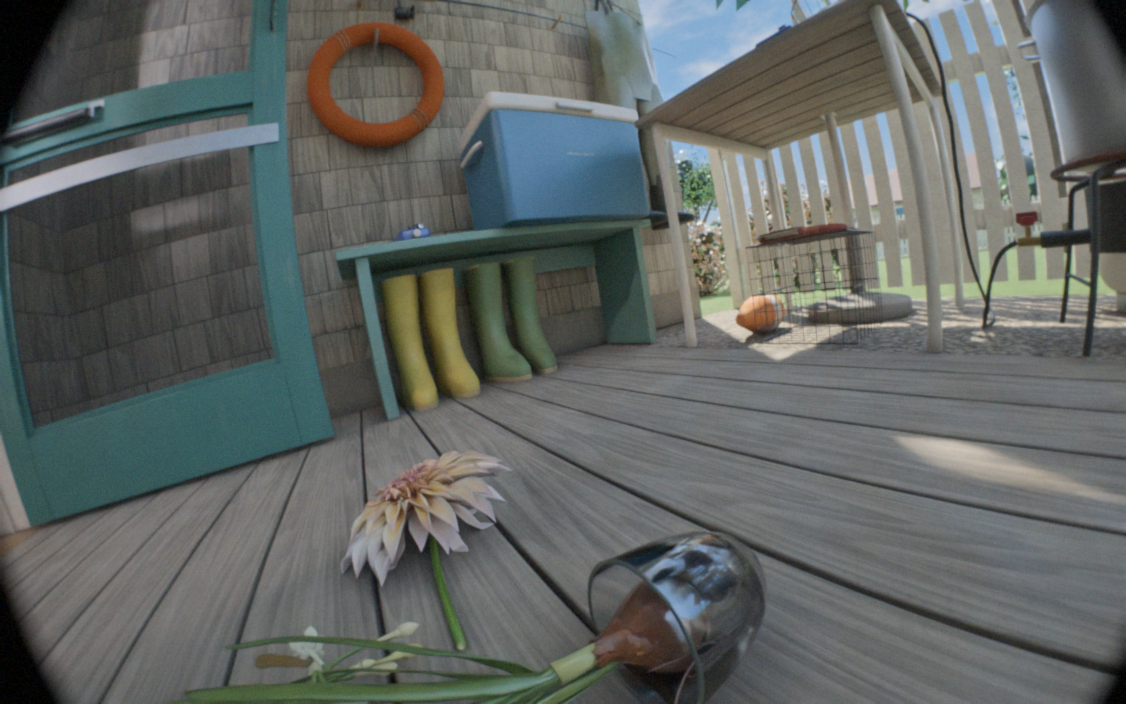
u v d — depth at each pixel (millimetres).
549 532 363
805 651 173
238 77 642
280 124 725
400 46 1131
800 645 179
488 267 1236
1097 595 97
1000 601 139
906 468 309
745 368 828
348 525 423
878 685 135
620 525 354
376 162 1193
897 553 216
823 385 604
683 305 1204
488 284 1242
